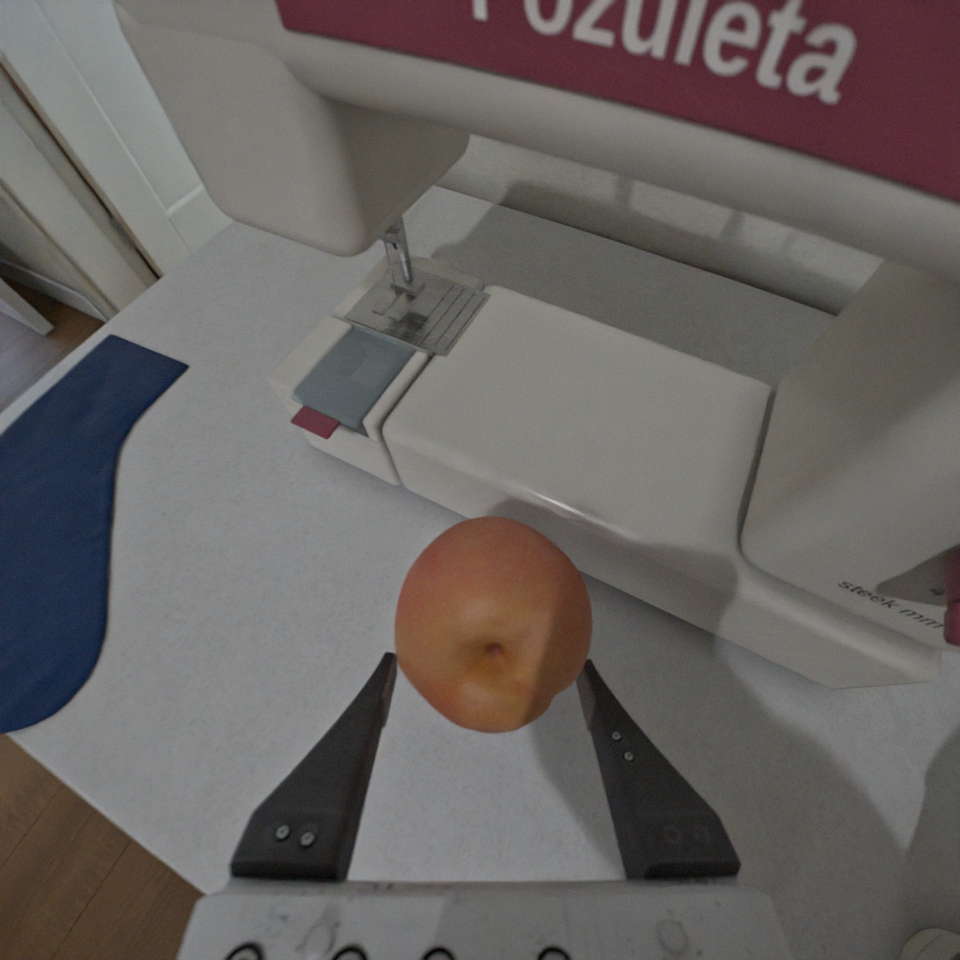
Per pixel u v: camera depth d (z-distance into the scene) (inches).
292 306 14.70
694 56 2.89
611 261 15.93
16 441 12.13
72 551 10.70
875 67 2.52
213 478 11.76
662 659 9.84
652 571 8.39
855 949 7.52
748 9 2.57
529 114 3.76
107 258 46.20
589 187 16.03
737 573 7.61
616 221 16.61
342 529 11.16
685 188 3.80
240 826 8.35
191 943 3.21
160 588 10.42
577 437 8.82
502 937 3.37
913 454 4.27
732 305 15.00
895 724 9.24
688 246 16.13
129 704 9.28
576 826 8.44
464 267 15.66
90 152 39.97
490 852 8.24
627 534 7.96
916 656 6.99
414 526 11.22
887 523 5.00
